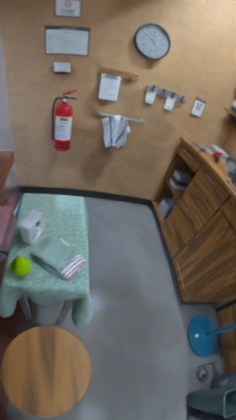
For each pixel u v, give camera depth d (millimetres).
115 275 1425
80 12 455
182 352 1056
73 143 1419
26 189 1949
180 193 1381
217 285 886
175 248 1344
